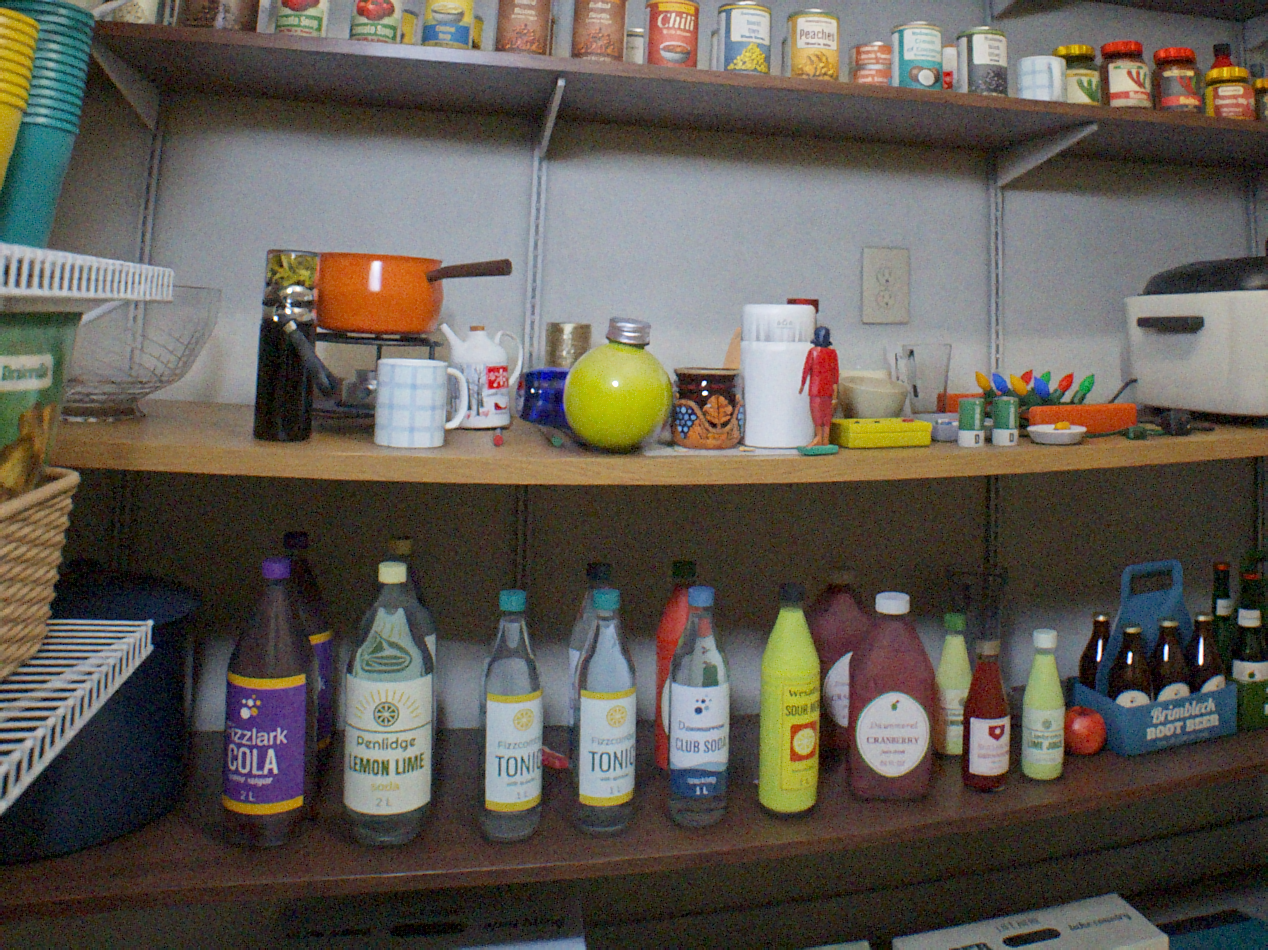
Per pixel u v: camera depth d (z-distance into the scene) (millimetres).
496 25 1381
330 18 1594
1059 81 1593
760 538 1634
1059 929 1391
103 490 1378
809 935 1517
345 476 1035
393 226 1567
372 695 1094
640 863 1092
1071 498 1795
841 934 1531
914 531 1706
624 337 1175
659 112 1570
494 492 1536
